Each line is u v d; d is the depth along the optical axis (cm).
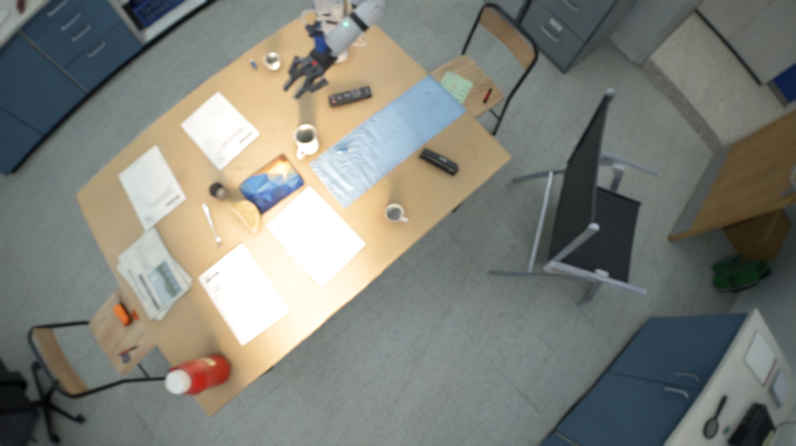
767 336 123.8
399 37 243.8
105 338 147.7
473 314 207.8
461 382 199.4
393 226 137.4
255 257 131.6
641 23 227.1
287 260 132.3
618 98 247.1
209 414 118.3
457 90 185.9
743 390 118.1
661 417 130.6
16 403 122.6
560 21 214.1
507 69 244.1
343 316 203.0
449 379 199.4
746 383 118.8
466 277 212.0
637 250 222.9
